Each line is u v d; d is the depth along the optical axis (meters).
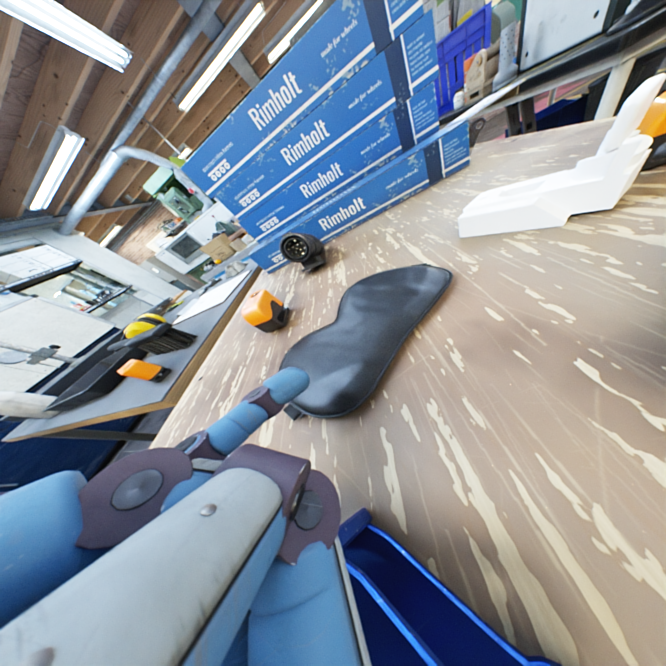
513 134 1.401
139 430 1.784
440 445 0.091
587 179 0.129
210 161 0.398
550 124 1.436
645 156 0.120
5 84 1.454
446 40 1.180
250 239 1.892
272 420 0.152
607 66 0.590
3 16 1.208
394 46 0.290
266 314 0.226
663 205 0.120
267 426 0.150
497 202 0.166
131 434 0.928
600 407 0.075
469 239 0.193
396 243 0.267
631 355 0.081
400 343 0.135
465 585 0.063
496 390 0.095
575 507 0.063
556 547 0.060
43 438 1.416
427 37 0.284
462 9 1.097
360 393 0.122
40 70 1.665
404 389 0.118
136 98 2.425
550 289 0.118
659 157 0.140
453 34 1.164
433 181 0.362
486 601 0.059
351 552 0.075
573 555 0.058
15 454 1.304
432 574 0.064
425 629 0.057
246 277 0.591
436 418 0.099
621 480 0.063
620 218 0.128
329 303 0.240
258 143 0.377
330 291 0.262
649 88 0.095
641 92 0.096
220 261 1.913
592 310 0.099
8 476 1.252
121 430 1.757
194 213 3.208
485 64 0.934
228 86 2.966
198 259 3.688
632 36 0.511
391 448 0.100
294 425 0.139
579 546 0.058
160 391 0.283
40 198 2.505
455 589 0.063
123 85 2.038
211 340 0.368
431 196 0.330
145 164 3.390
